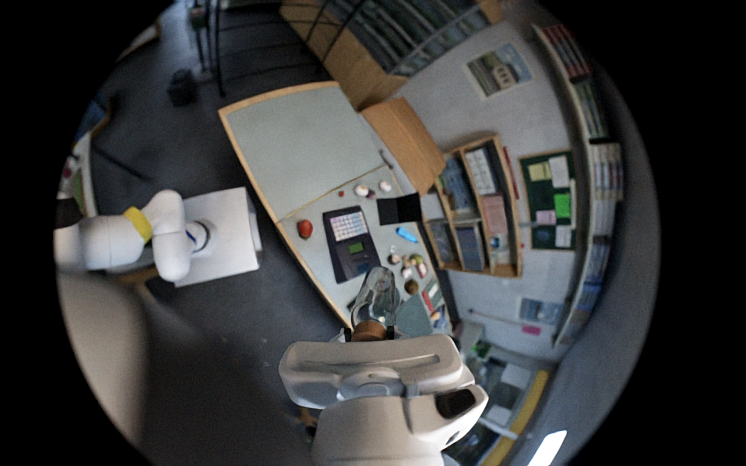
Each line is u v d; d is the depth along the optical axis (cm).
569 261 95.1
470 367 215.2
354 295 78.6
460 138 140.3
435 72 107.5
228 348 116.8
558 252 105.2
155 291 82.1
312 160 66.9
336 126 71.4
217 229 61.2
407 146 113.4
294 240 64.8
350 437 5.6
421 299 102.3
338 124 71.9
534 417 85.5
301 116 62.7
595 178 38.6
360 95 148.9
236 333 122.5
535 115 68.0
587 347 52.8
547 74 35.3
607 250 42.0
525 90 60.7
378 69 112.6
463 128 130.6
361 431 5.9
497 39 43.5
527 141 88.0
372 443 5.1
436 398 8.2
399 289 85.8
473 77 86.8
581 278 75.8
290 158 62.3
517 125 87.0
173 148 84.9
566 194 77.6
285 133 60.1
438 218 216.5
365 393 12.4
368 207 81.2
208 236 50.6
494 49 52.9
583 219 69.6
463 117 122.7
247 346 126.8
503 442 86.3
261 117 54.1
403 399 8.4
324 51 126.7
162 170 82.1
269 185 59.0
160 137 73.7
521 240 140.0
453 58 84.6
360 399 8.4
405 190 126.1
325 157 69.7
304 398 12.1
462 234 187.3
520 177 112.4
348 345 18.1
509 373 191.5
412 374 12.6
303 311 156.1
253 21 83.9
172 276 27.5
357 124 77.0
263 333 135.8
